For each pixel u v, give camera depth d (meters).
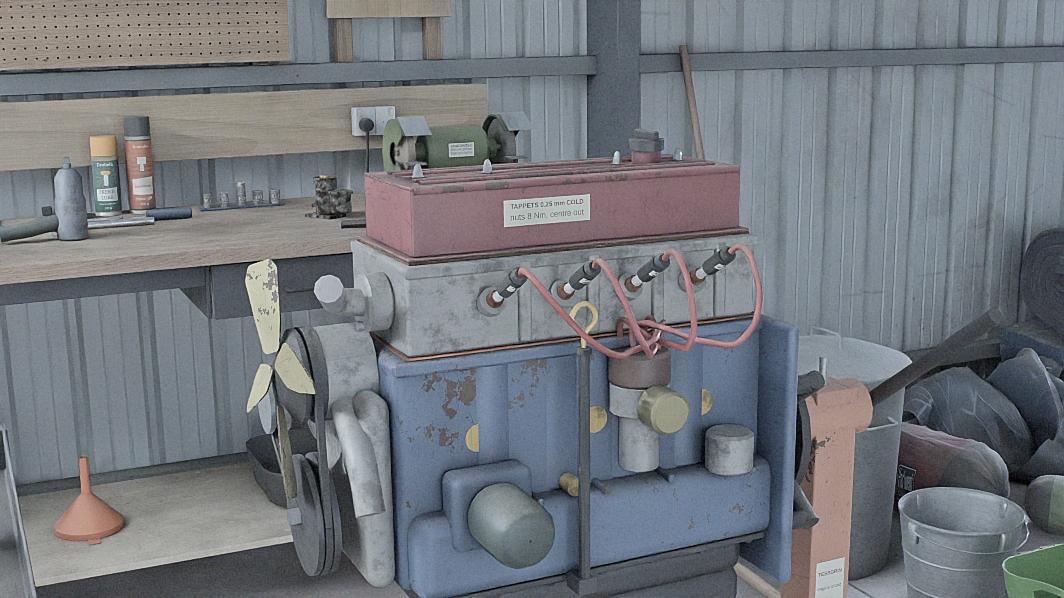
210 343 3.550
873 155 4.428
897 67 4.383
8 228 2.788
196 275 2.742
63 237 2.824
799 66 4.124
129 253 2.668
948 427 4.033
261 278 1.467
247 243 2.770
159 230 2.962
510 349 1.461
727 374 1.597
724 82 4.096
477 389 1.451
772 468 1.609
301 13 3.478
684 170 1.536
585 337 1.329
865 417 1.795
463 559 1.445
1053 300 4.451
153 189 3.246
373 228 1.529
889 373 3.047
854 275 4.474
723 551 1.642
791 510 1.600
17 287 2.589
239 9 3.314
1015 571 2.646
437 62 3.598
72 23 3.146
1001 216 4.722
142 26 3.218
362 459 1.393
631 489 1.534
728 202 1.573
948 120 4.526
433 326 1.419
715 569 1.644
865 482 3.088
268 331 1.461
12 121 3.140
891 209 4.490
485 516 1.378
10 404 3.365
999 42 4.584
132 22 3.206
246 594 3.114
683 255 1.541
